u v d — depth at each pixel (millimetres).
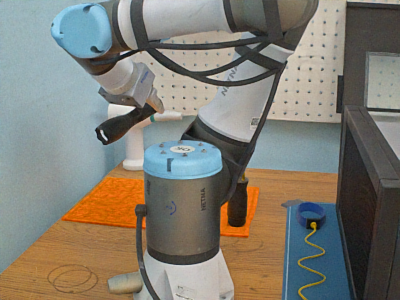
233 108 627
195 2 518
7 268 693
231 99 625
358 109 814
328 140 1123
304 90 1076
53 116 892
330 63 1049
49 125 879
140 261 540
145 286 579
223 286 602
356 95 1006
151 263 576
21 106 778
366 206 570
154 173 537
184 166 526
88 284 661
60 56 903
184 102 1132
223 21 512
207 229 558
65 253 743
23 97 782
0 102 717
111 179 1051
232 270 703
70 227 832
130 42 555
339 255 740
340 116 1078
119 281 577
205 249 563
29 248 755
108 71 734
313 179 1071
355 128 697
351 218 693
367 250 541
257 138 607
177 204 537
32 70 804
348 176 760
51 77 874
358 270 593
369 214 546
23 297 624
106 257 735
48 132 877
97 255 740
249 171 1120
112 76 745
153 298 529
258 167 1171
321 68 1079
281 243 784
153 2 537
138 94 789
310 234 799
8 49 727
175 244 552
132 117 851
